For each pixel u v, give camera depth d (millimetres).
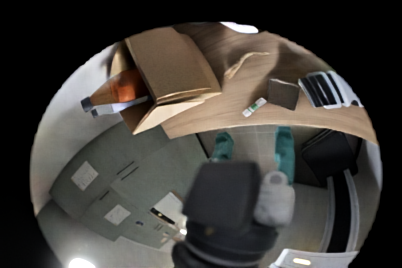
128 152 846
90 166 579
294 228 568
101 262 397
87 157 538
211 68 110
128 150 840
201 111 229
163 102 97
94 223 617
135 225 1233
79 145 393
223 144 112
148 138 952
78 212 471
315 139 411
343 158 248
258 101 122
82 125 245
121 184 858
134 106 248
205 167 53
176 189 1367
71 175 418
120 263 666
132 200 970
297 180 894
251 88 115
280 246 510
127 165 870
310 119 89
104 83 114
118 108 171
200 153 1505
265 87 99
